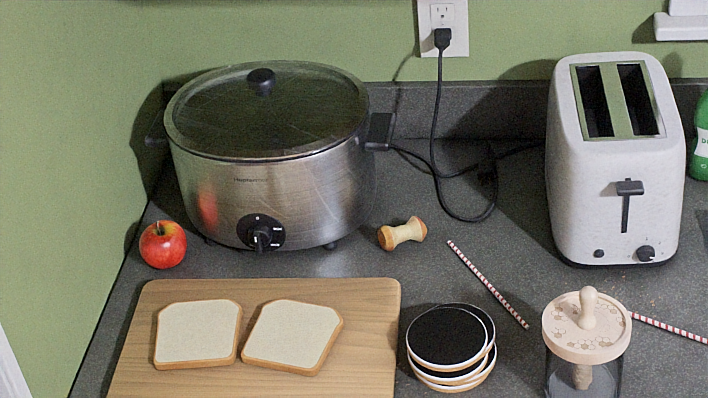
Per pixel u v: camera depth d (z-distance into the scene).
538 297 1.435
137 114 1.640
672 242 1.432
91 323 1.468
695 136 1.562
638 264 1.443
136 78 1.635
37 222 1.302
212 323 1.414
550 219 1.542
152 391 1.350
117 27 1.557
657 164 1.347
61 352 1.373
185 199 1.561
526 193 1.602
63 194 1.376
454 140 1.720
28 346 1.280
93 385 1.392
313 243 1.528
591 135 1.498
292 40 1.667
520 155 1.674
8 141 1.228
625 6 1.559
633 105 1.543
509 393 1.315
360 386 1.323
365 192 1.537
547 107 1.662
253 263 1.542
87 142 1.451
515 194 1.603
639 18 1.568
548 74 1.648
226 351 1.373
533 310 1.418
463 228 1.556
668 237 1.420
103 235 1.509
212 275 1.531
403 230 1.517
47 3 1.327
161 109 1.749
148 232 1.526
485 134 1.709
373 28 1.635
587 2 1.562
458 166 1.668
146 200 1.681
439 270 1.493
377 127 1.510
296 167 1.438
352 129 1.455
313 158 1.437
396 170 1.675
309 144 1.434
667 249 1.433
